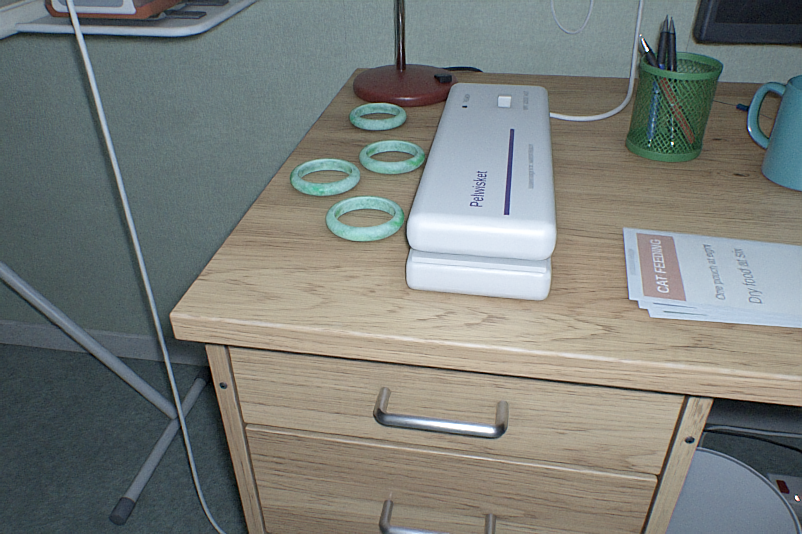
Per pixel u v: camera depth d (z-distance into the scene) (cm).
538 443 55.5
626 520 59.1
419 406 55.6
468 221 47.1
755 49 95.8
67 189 131.9
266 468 64.0
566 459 56.0
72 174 129.6
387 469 60.9
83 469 127.3
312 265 54.5
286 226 60.0
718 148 73.6
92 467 127.7
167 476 125.7
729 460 95.3
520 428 54.9
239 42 108.7
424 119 82.5
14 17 73.4
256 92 113.1
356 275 53.1
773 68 96.8
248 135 118.0
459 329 47.1
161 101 117.3
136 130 121.5
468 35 101.7
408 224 48.2
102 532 115.6
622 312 48.5
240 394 58.6
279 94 112.6
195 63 112.1
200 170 123.9
